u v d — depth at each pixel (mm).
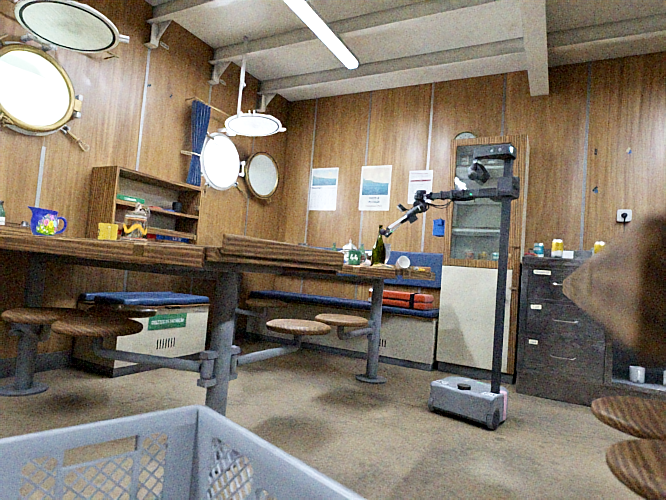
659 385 2535
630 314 159
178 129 3227
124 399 2081
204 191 3458
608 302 226
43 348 2442
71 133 2503
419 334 3268
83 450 1520
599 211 3134
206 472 861
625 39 2699
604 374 2545
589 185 3178
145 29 2936
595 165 3171
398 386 2730
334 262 1663
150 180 2861
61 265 2510
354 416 2101
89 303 2548
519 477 1581
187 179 3202
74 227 2567
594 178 3167
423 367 3253
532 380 2763
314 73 3791
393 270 2430
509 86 3502
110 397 2094
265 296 3948
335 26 2982
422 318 3248
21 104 2242
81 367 2547
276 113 4315
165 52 3090
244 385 2479
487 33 2993
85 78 2584
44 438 714
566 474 1638
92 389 2192
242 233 3935
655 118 3024
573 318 2643
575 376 2612
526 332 2768
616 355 3006
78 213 2584
